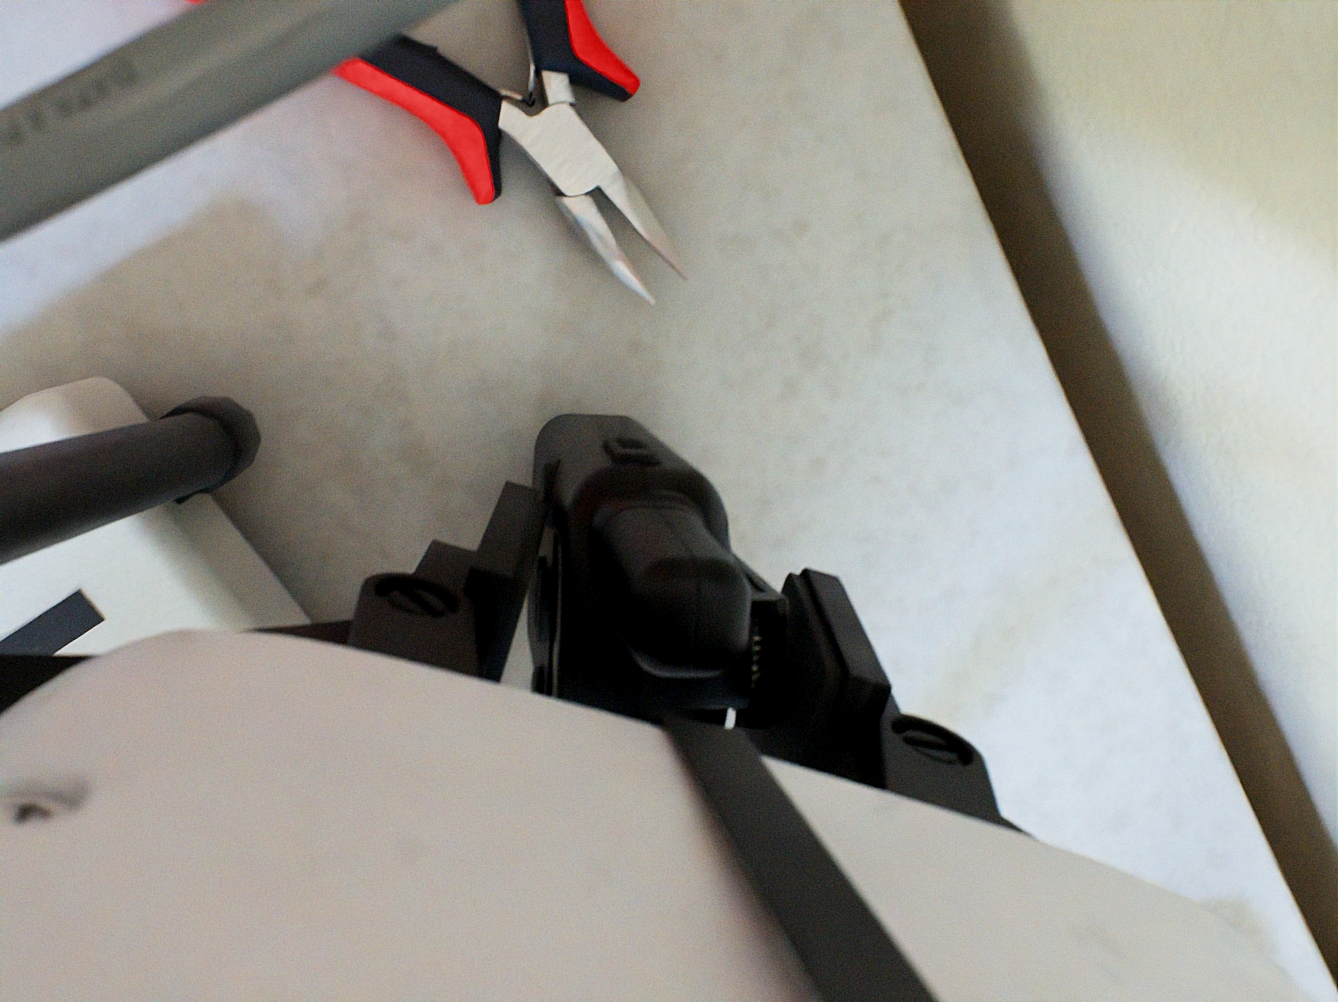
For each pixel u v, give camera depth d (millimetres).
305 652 91
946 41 272
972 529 245
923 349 236
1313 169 186
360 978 56
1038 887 89
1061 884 91
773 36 222
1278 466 236
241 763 72
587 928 64
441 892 64
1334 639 250
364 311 219
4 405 212
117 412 196
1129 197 235
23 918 56
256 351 217
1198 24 193
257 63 59
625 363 228
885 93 227
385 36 61
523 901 65
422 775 76
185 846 63
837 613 153
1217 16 188
